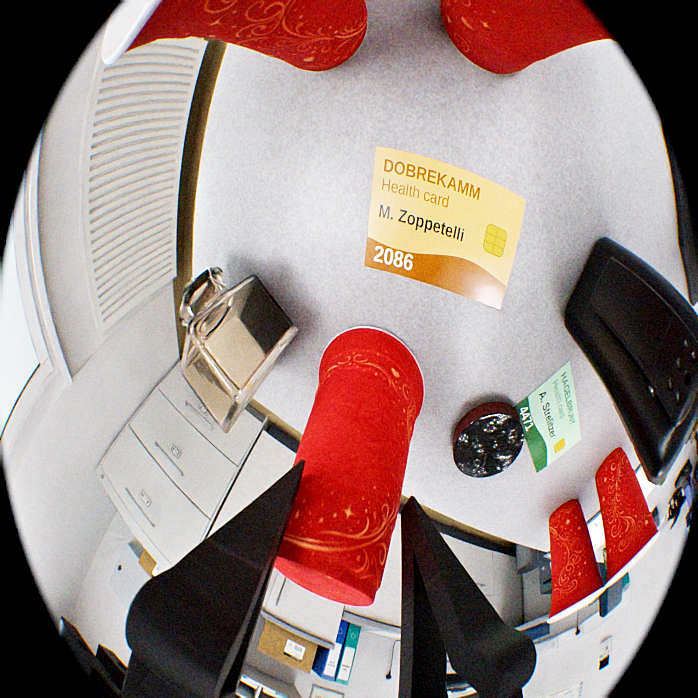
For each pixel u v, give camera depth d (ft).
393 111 0.279
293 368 0.580
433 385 0.491
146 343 3.176
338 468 0.286
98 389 2.053
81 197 0.775
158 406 3.539
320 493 0.266
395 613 3.185
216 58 1.679
